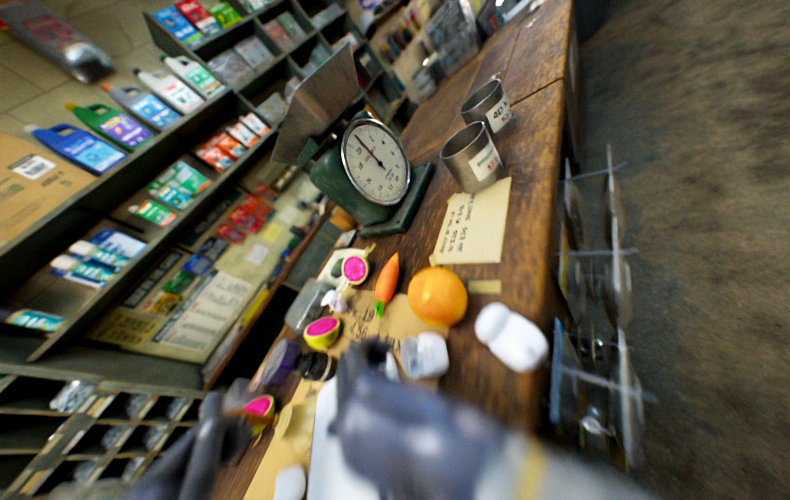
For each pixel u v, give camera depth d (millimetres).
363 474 116
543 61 513
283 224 1781
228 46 1500
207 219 1444
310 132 396
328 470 208
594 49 1844
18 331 984
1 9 922
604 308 842
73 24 1119
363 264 488
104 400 929
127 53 1243
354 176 451
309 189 1945
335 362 364
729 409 558
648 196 953
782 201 689
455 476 89
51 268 1049
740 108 902
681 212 845
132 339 1200
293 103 328
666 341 691
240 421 204
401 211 525
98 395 921
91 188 957
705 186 839
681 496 538
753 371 564
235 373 1487
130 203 1230
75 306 1091
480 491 85
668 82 1195
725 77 1009
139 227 1250
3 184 826
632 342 740
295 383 465
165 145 1175
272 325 1701
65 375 894
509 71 624
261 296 1492
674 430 594
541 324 215
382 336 355
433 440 99
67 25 1040
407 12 3049
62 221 941
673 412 611
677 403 615
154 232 1290
